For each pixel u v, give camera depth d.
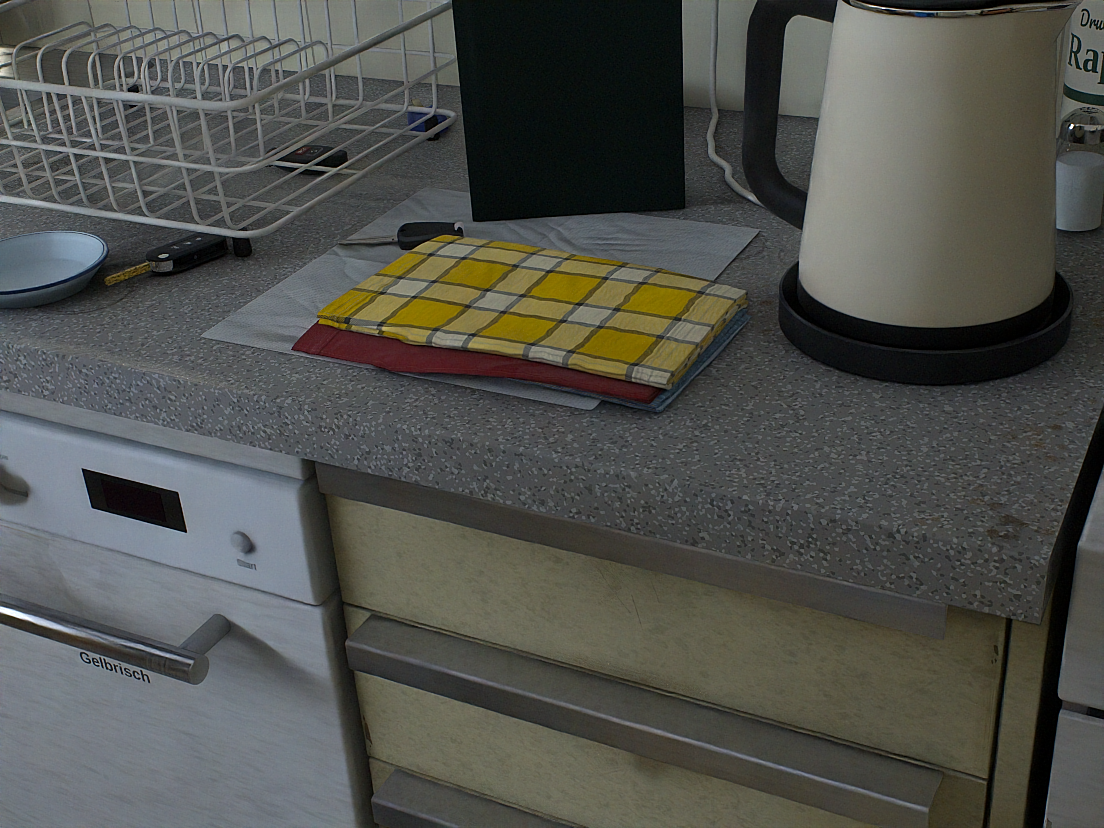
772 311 0.953
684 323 0.904
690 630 0.875
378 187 1.208
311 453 0.896
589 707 0.904
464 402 0.870
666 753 0.886
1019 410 0.821
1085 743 0.748
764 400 0.849
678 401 0.854
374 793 1.100
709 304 0.926
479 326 0.914
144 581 1.086
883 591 0.756
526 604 0.929
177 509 1.020
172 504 1.020
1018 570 0.705
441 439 0.840
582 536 0.833
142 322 1.000
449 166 1.243
